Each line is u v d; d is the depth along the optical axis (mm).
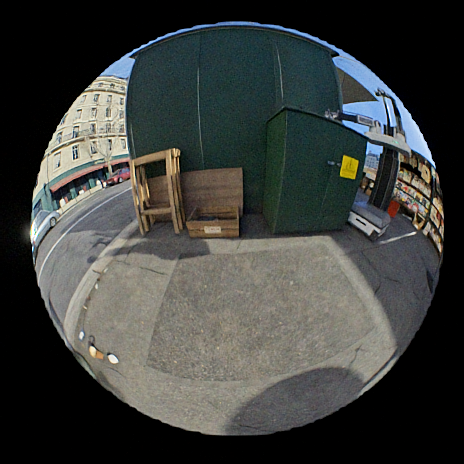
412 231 850
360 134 484
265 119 820
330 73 374
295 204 842
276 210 888
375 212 816
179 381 218
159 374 221
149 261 759
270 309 504
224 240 956
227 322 461
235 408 134
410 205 1169
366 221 852
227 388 219
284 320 451
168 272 690
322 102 653
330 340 324
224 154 997
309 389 161
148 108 647
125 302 474
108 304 427
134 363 221
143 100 578
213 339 395
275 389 201
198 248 882
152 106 646
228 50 349
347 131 504
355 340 271
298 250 830
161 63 328
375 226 755
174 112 729
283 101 708
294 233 1005
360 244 817
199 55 363
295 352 323
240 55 402
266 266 729
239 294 581
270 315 479
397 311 239
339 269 645
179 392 172
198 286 619
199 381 235
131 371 176
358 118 541
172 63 371
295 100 689
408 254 540
